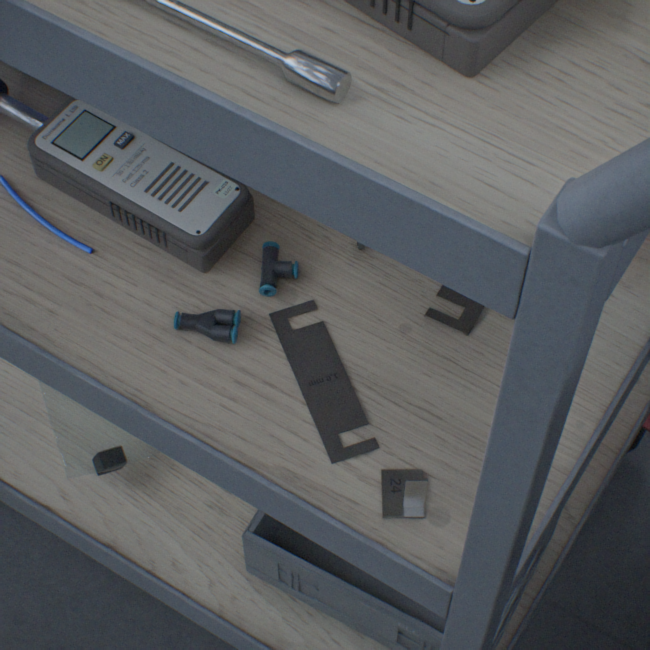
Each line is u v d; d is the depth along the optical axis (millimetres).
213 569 1076
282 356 811
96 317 826
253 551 1020
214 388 799
